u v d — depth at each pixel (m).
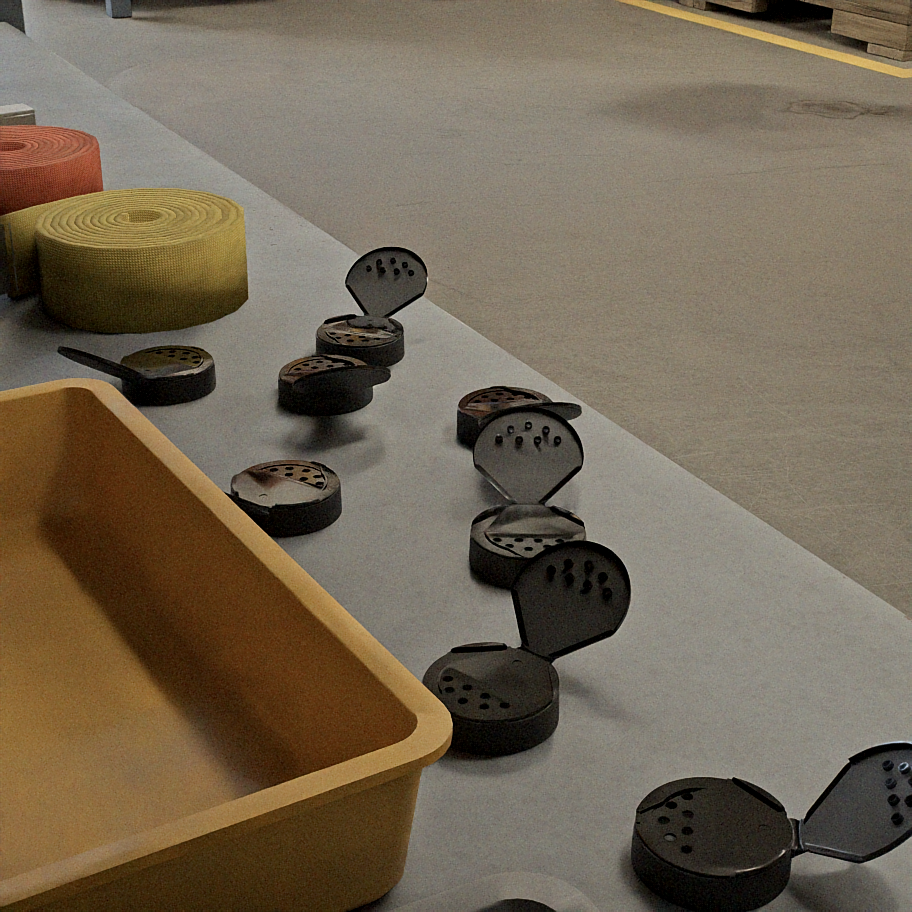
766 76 2.570
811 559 0.658
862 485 1.215
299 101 2.398
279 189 1.959
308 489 0.685
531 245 1.757
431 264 1.696
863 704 0.562
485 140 2.184
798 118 2.306
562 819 0.504
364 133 2.219
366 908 0.466
